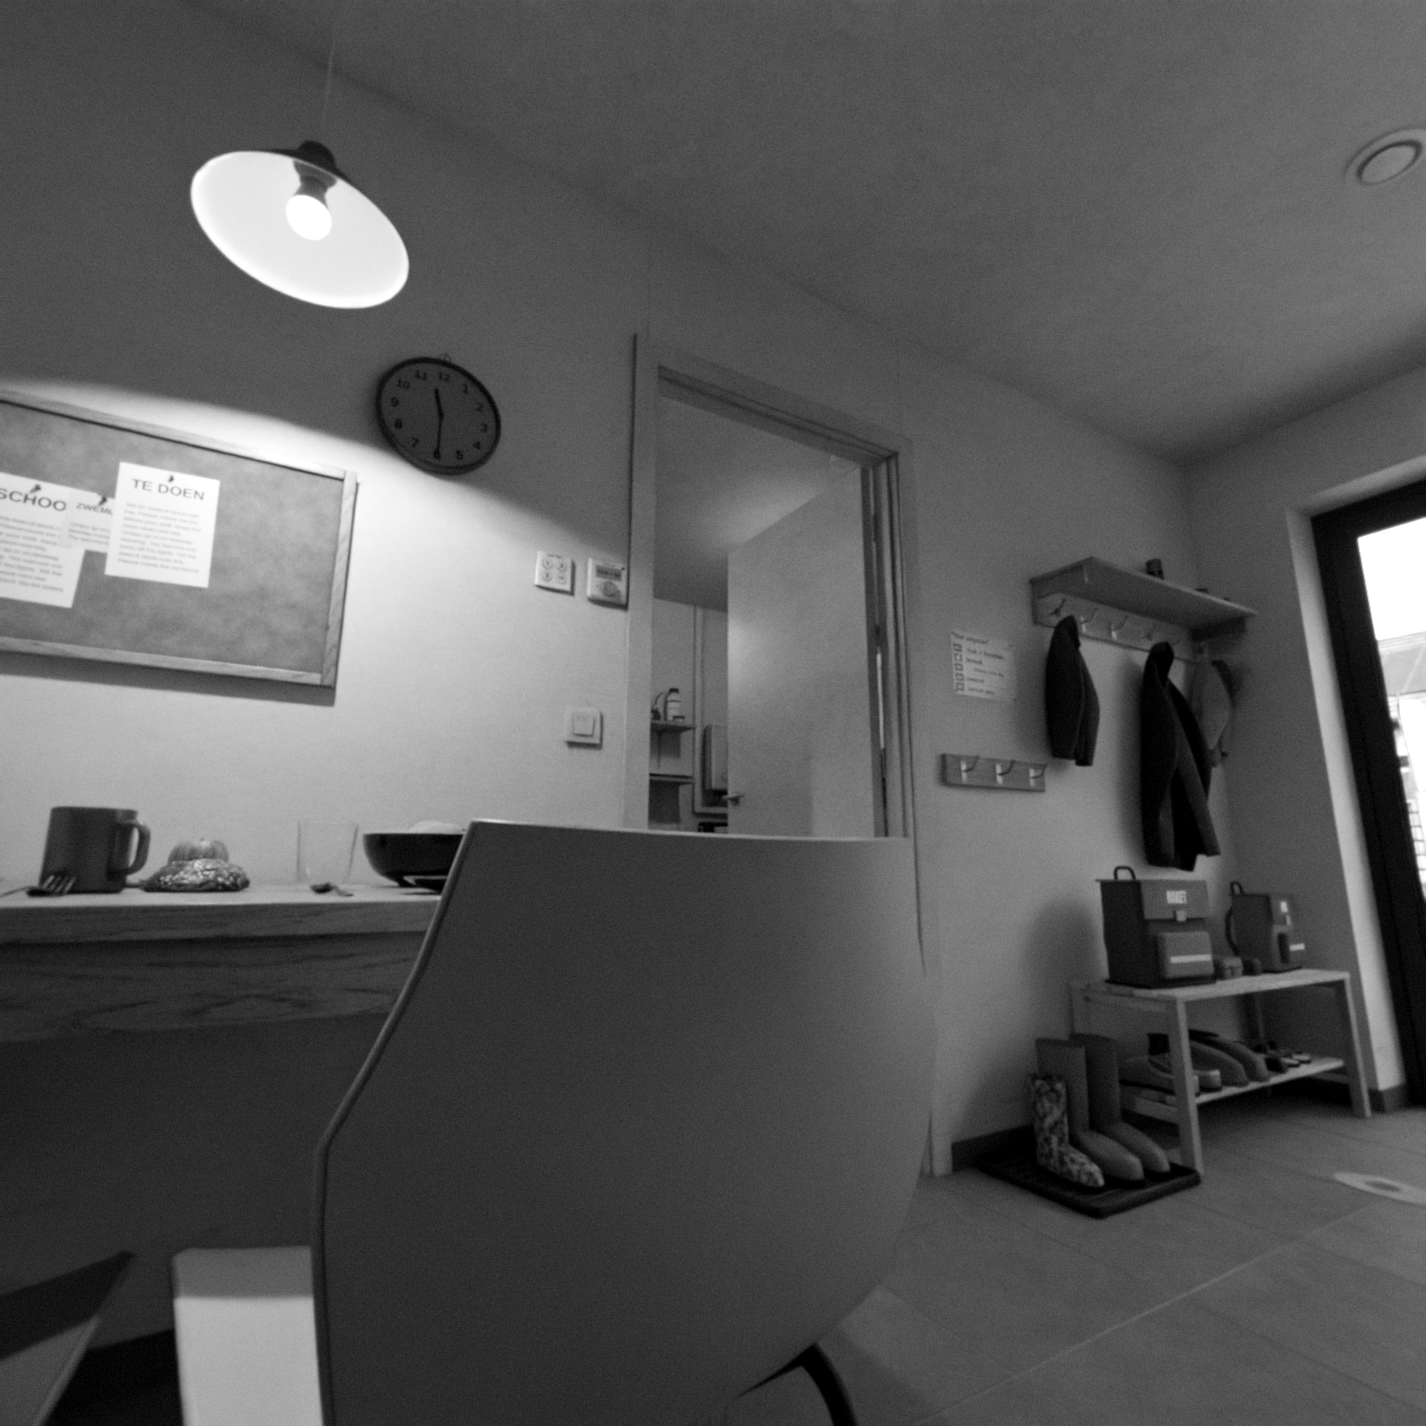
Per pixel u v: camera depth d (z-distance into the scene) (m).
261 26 1.625
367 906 0.737
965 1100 2.107
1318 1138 2.306
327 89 1.246
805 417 2.249
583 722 1.723
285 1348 0.516
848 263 2.250
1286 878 2.873
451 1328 0.351
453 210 1.802
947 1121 2.046
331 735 1.472
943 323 2.494
